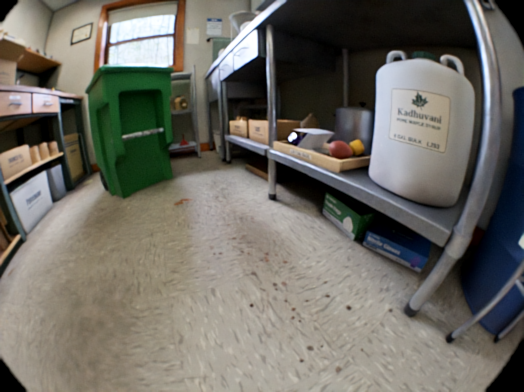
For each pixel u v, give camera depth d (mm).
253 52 667
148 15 1192
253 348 279
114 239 584
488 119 102
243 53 756
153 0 1068
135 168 994
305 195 930
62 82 998
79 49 938
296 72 928
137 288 397
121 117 828
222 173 1290
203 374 217
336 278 439
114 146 761
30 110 458
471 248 379
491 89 75
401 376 145
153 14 1211
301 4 381
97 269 427
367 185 398
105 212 777
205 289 423
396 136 308
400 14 268
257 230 668
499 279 118
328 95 1061
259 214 772
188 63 1618
